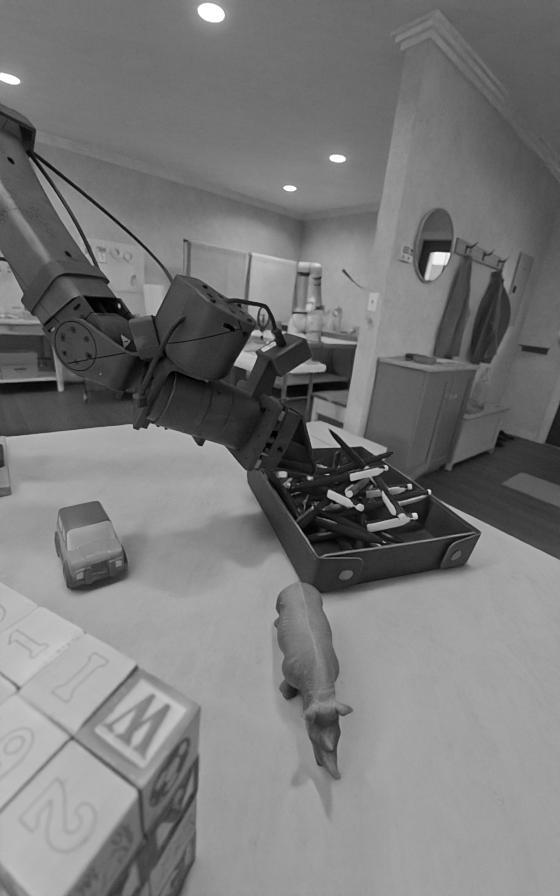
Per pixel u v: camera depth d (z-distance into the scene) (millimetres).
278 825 192
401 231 2170
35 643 150
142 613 315
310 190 4721
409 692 271
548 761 232
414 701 264
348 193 4674
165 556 388
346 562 344
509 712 262
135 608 320
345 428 2677
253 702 253
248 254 5309
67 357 319
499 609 361
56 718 123
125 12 1933
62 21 2034
